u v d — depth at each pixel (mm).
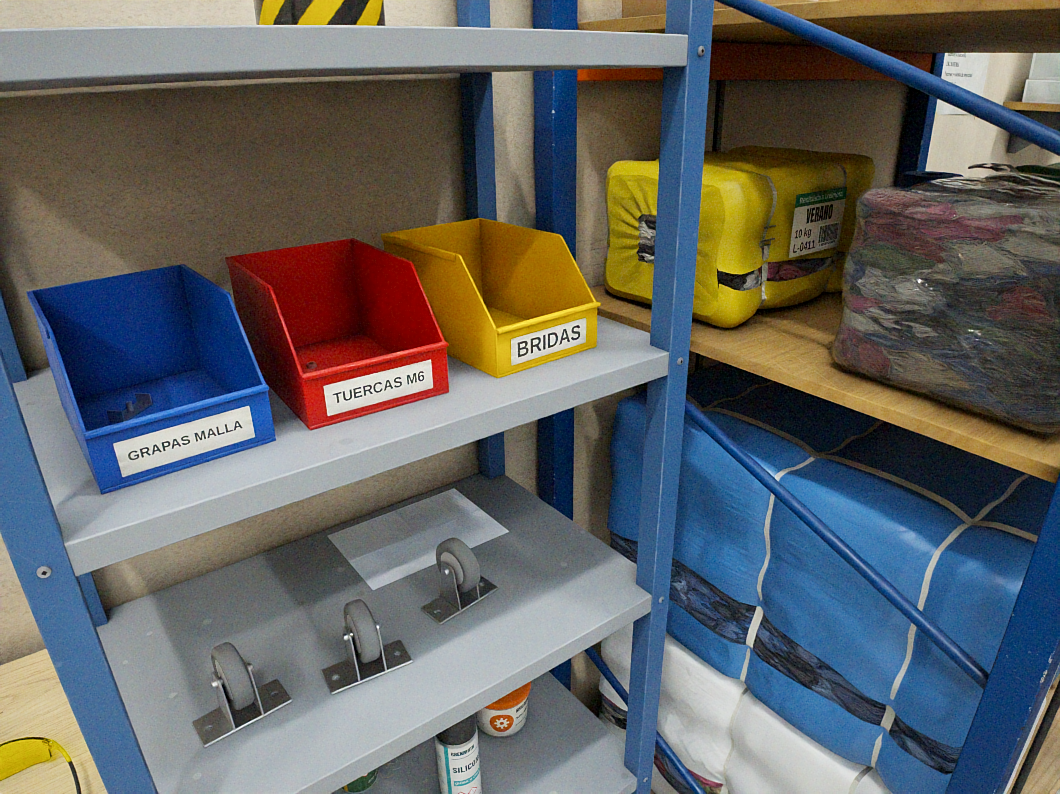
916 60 1675
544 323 801
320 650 909
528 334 790
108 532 527
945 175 1634
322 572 1056
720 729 1308
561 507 1411
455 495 1246
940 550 904
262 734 789
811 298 1213
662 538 963
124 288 739
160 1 800
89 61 427
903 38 1120
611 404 1491
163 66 452
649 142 1319
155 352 779
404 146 1039
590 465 1514
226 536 1070
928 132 1797
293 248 833
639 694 1085
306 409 666
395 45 538
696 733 1370
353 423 687
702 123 756
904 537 924
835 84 1598
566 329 825
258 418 639
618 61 667
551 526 1156
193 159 878
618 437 1313
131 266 875
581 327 840
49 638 522
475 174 1077
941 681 925
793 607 1088
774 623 1145
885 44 1331
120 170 834
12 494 477
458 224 957
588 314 841
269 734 789
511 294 966
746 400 1313
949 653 812
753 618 1195
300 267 845
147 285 752
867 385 898
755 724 1228
